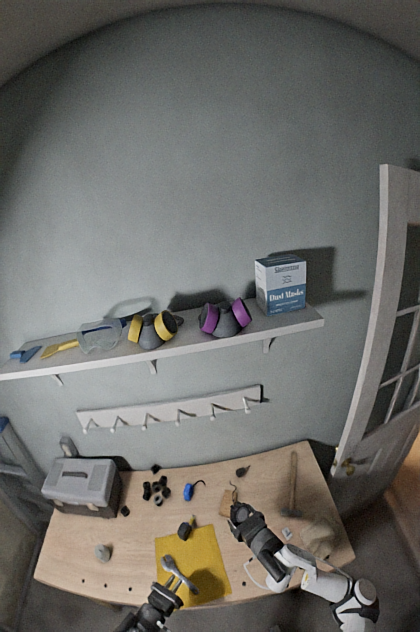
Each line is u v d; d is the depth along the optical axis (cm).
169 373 88.8
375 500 126.8
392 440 91.4
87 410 93.1
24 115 48.5
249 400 94.2
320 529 69.0
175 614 97.4
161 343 61.1
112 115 54.3
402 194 45.3
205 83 52.8
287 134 59.5
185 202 66.5
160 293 76.7
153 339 59.7
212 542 76.0
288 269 61.1
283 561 44.2
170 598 46.6
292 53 48.3
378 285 56.8
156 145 59.3
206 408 94.1
